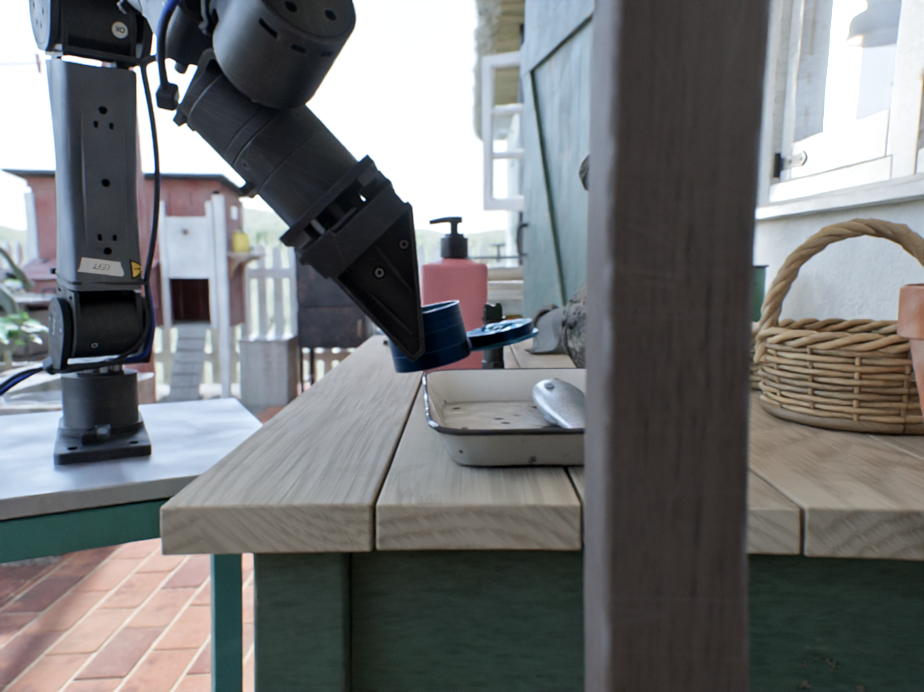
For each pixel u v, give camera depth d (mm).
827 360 634
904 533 455
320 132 513
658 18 273
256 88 470
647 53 274
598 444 300
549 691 511
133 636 2064
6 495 645
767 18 274
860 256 925
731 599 294
